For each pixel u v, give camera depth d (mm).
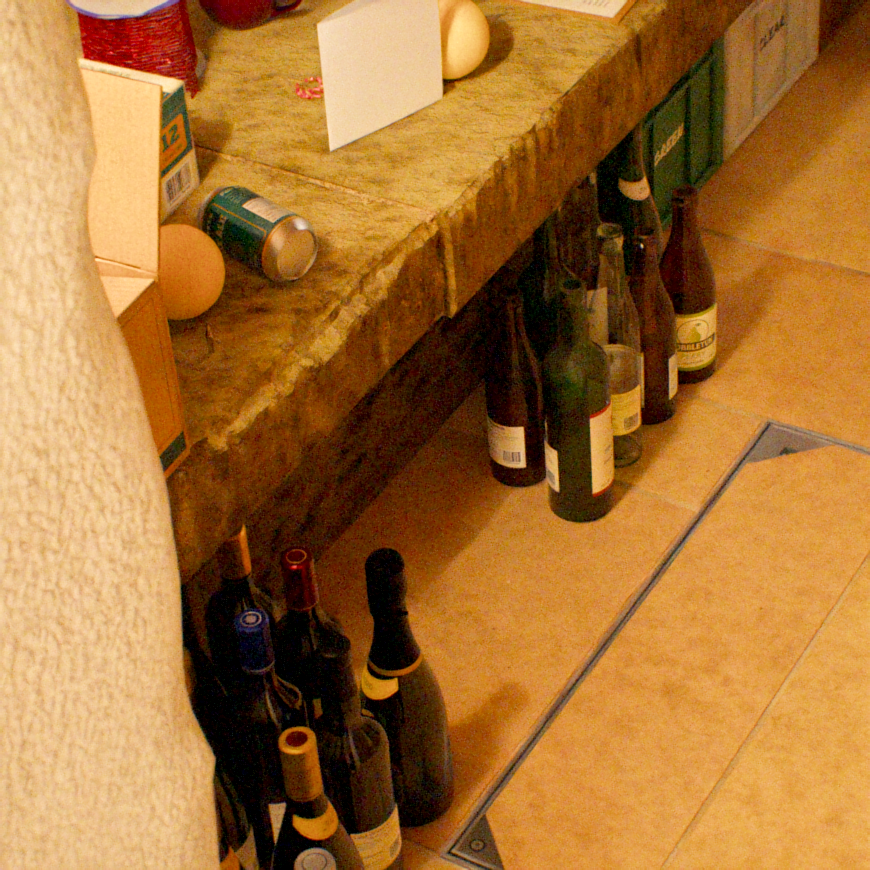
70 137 767
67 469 815
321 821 2002
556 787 2341
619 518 2649
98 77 1910
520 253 2764
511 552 2617
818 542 2595
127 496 849
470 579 2587
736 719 2397
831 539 2597
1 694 815
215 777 2142
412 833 2308
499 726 2412
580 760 2367
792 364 2846
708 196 3140
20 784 840
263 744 2166
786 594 2534
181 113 2337
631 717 2409
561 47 2572
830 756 2349
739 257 3026
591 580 2573
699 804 2312
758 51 3172
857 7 3457
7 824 842
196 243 2176
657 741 2380
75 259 785
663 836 2283
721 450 2729
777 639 2482
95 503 834
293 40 2625
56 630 833
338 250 2297
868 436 2731
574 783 2344
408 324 2350
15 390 774
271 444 2185
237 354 2176
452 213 2349
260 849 2266
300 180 2402
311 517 2571
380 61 2416
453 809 2329
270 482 2211
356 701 2117
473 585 2579
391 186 2383
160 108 1892
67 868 885
